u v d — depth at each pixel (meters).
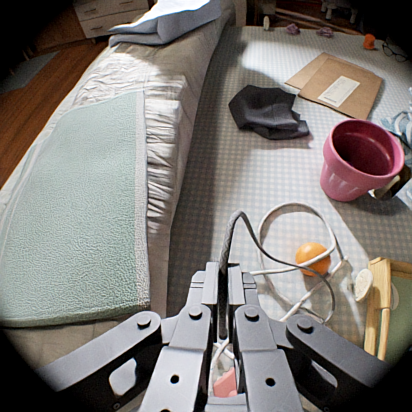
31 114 1.643
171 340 0.067
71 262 0.267
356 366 0.053
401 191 0.445
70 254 0.274
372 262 0.361
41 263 0.279
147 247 0.282
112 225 0.281
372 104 0.583
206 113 0.615
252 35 0.857
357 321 0.333
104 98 0.492
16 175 0.470
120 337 0.067
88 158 0.378
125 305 0.234
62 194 0.342
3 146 1.479
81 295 0.244
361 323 0.330
